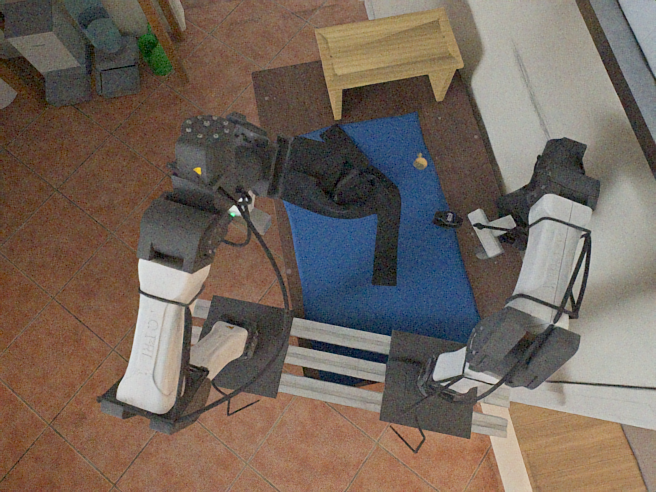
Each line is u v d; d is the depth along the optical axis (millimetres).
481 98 1150
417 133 1143
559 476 1595
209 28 2175
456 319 1006
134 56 2068
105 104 2057
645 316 717
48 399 1688
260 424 1654
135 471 1613
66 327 1765
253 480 1601
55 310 1785
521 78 945
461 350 704
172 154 1980
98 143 1999
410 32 1064
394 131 1145
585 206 568
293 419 1658
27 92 1933
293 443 1635
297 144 1135
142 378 485
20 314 1781
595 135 752
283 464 1615
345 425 1650
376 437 1637
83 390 1696
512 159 1050
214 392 1689
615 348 808
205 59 2123
